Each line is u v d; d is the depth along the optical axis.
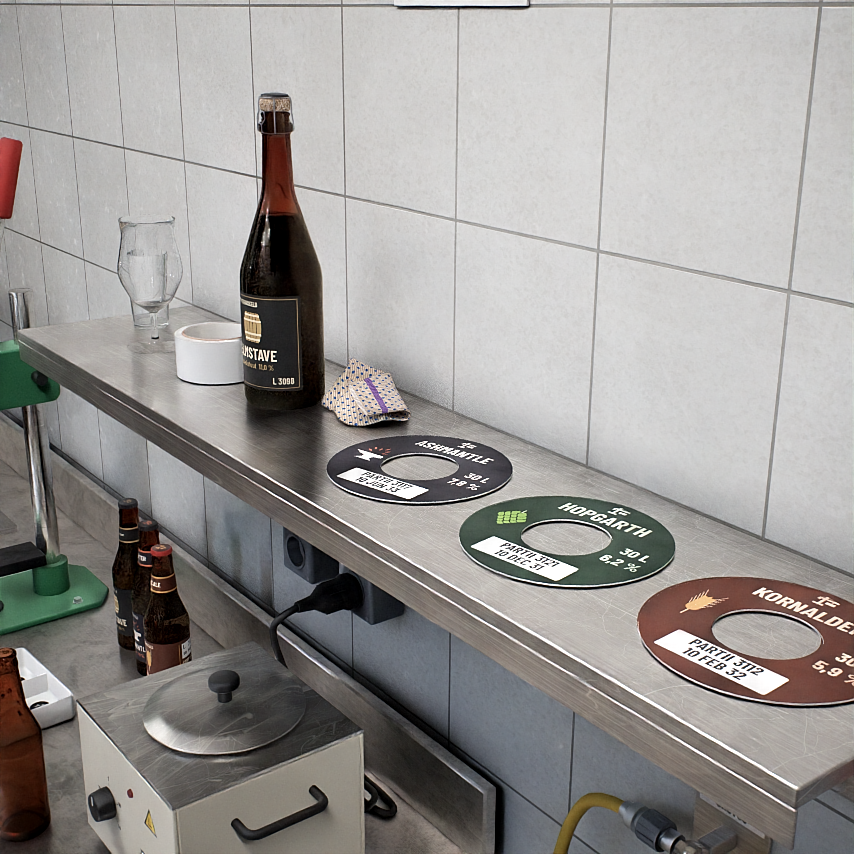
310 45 1.337
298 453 1.130
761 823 0.672
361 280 1.345
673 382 0.998
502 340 1.167
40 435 1.841
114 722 1.279
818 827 0.967
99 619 1.863
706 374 0.968
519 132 1.091
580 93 1.020
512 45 1.076
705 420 0.978
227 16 1.470
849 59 0.815
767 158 0.882
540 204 1.086
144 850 1.231
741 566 0.906
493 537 0.946
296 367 1.237
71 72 1.891
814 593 0.860
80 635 1.815
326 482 1.061
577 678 0.777
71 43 1.869
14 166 1.670
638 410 1.037
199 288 1.677
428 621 1.370
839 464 0.883
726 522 0.982
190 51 1.564
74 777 1.479
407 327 1.291
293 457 1.120
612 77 0.988
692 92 0.926
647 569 0.894
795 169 0.865
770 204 0.888
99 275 1.962
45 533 1.890
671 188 0.960
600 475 1.083
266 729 1.248
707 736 0.693
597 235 1.036
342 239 1.360
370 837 1.375
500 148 1.115
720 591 0.861
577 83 1.021
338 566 1.494
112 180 1.846
